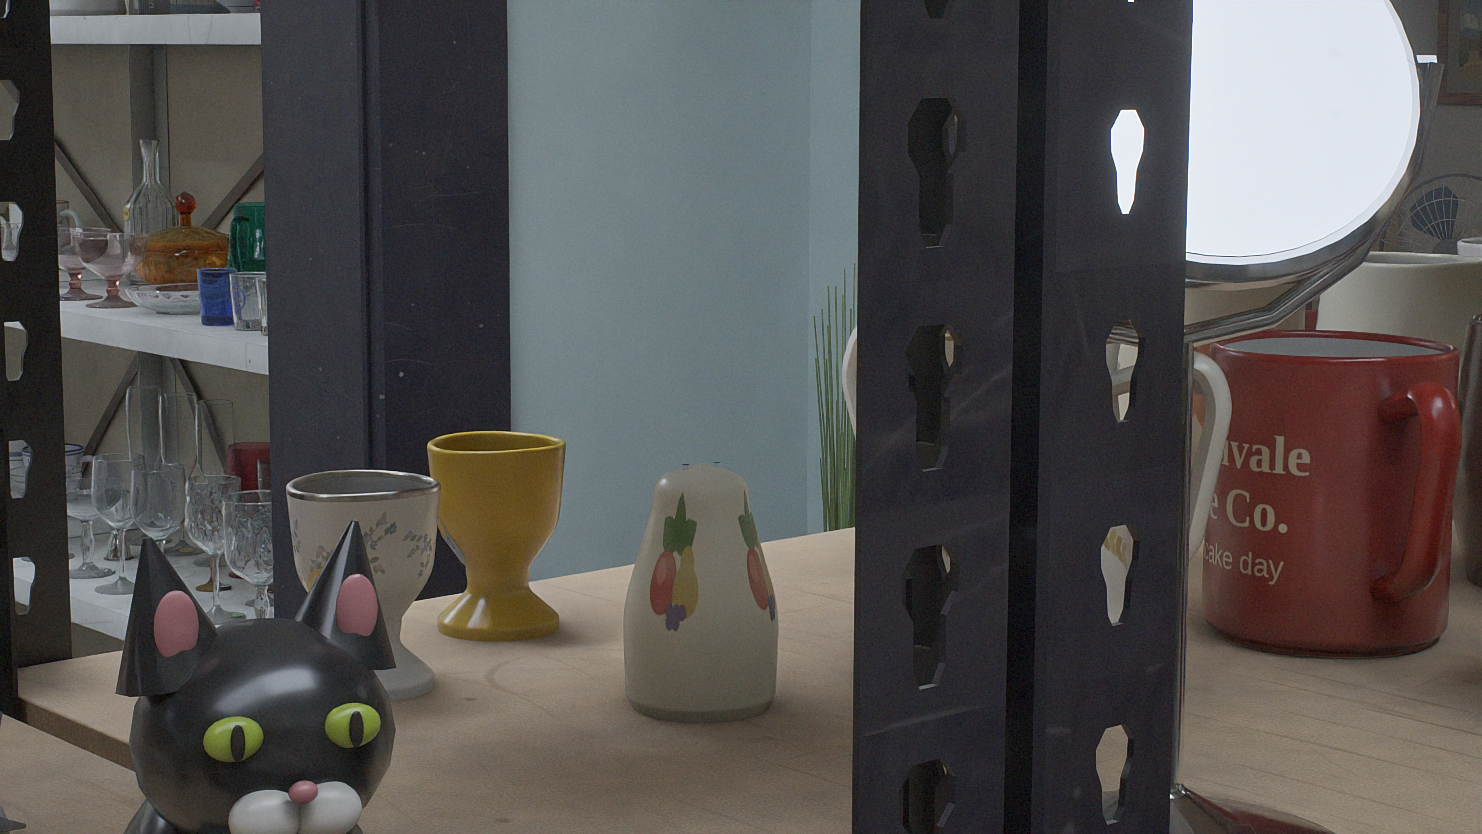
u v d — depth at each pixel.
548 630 0.867
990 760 0.451
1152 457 0.472
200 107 3.376
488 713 0.764
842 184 2.493
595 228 2.354
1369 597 0.830
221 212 3.349
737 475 0.763
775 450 2.537
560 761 0.713
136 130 3.451
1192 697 0.787
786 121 2.498
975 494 0.441
